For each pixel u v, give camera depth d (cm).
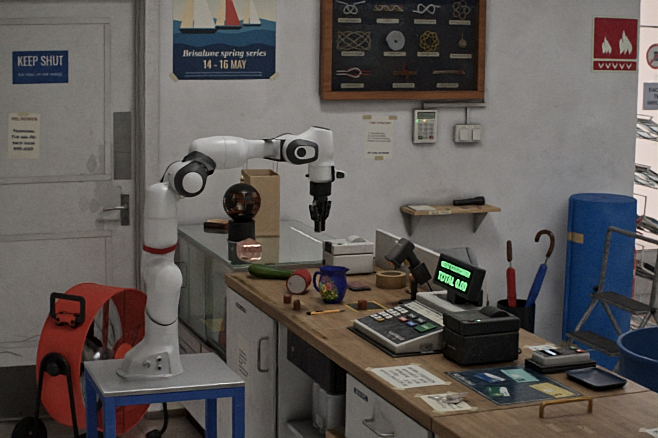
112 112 594.4
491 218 659.2
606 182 679.9
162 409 615.0
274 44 604.4
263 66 604.3
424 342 388.8
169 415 615.6
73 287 554.4
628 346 472.6
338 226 630.8
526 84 653.7
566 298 658.8
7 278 589.9
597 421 324.0
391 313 413.9
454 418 326.8
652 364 433.4
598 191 679.0
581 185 674.7
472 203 647.3
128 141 599.1
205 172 414.3
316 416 446.3
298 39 608.2
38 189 588.3
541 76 656.0
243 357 485.1
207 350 549.2
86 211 597.7
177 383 415.3
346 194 629.5
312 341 410.9
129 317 555.7
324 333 412.4
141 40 586.1
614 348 592.3
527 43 650.2
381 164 633.2
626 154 681.5
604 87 670.1
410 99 632.9
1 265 587.9
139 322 563.2
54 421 604.6
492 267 664.1
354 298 463.0
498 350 377.4
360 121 625.7
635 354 441.1
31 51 576.6
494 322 375.4
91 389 438.0
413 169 639.6
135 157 601.6
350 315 437.2
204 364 438.3
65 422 550.0
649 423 321.9
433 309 411.2
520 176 661.1
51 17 577.3
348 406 383.8
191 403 580.2
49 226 592.8
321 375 406.0
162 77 588.8
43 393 538.9
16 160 582.6
